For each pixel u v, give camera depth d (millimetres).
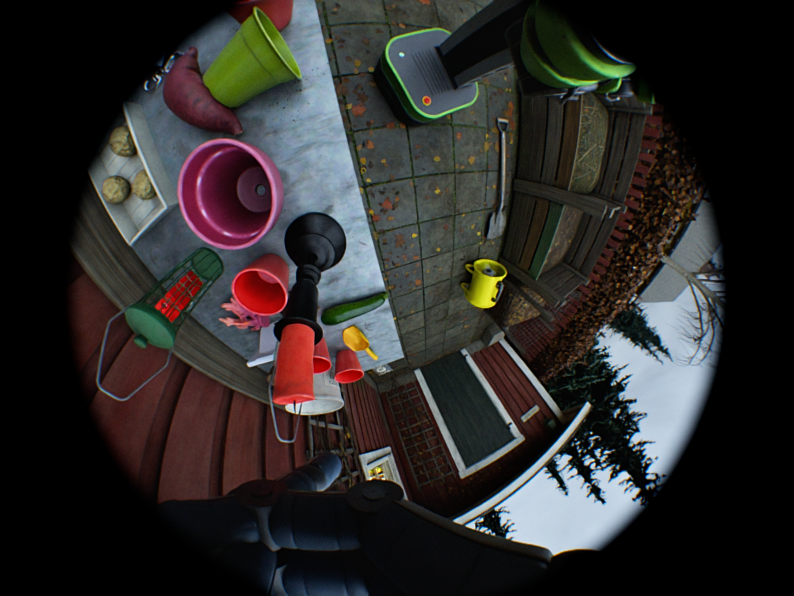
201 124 86
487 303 1626
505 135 908
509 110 763
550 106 534
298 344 116
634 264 913
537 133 756
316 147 211
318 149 214
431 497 1425
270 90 122
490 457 1674
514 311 1934
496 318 2245
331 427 773
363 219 322
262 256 275
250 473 242
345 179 262
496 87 632
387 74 442
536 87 78
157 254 170
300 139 193
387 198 1048
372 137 770
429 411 2462
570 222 1124
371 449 1243
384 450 1475
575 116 437
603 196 823
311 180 243
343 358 537
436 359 3137
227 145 101
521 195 1205
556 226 1000
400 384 2930
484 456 1724
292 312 138
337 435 840
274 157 195
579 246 1315
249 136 156
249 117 136
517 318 1993
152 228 140
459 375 2842
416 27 319
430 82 466
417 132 810
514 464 1473
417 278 1605
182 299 184
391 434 2402
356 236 341
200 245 217
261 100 127
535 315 2016
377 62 432
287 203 252
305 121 176
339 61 419
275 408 501
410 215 1182
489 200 1284
